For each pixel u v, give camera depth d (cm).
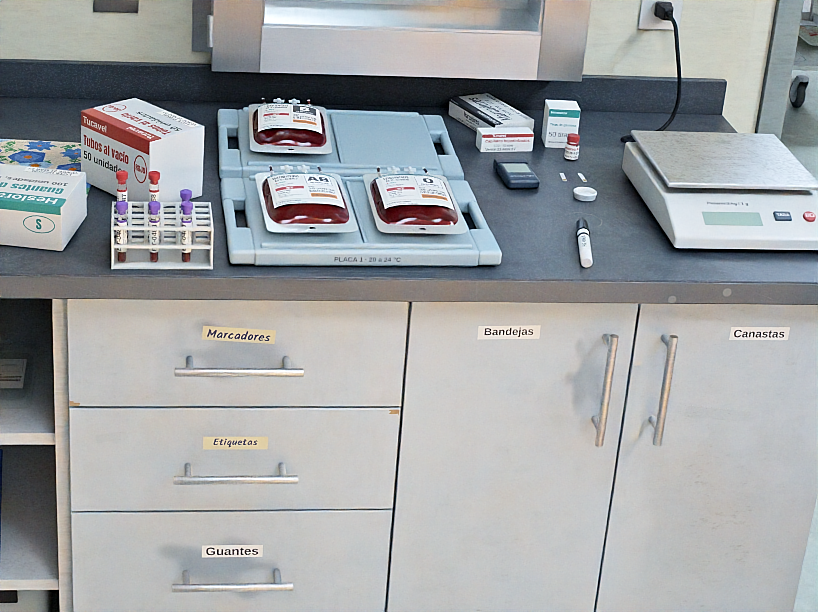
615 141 272.7
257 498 233.3
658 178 243.1
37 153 249.5
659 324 229.5
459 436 233.2
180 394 224.7
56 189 220.4
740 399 236.5
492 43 267.8
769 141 255.7
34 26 268.9
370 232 225.6
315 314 222.1
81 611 237.8
